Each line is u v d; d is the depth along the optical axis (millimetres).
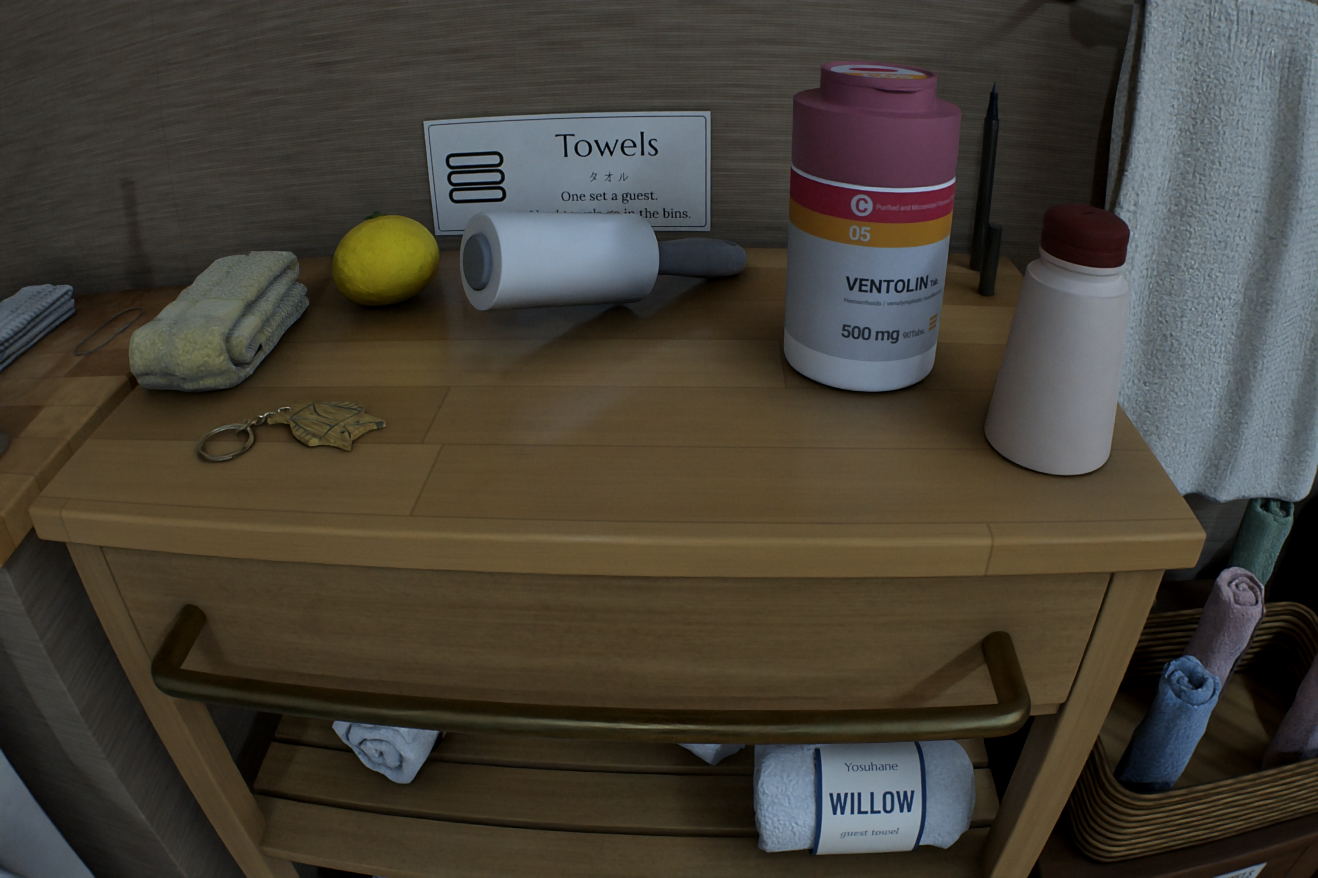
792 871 520
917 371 438
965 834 534
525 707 346
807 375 448
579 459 393
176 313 453
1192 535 336
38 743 483
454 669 401
